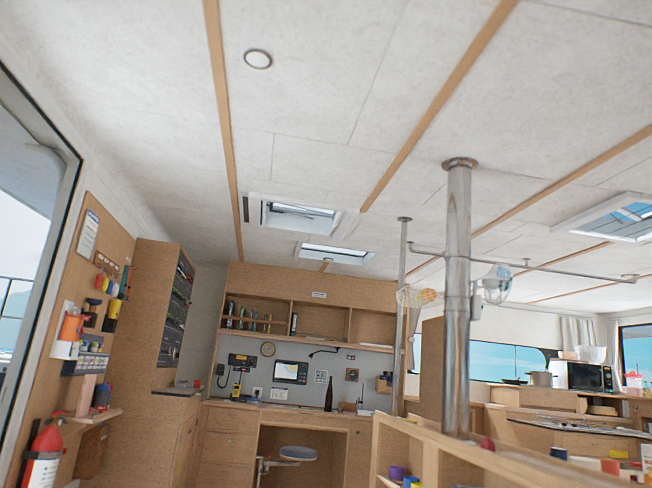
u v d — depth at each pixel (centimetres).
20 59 141.9
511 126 160.0
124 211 259.1
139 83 158.3
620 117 148.3
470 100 148.1
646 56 121.4
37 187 272.9
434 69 135.4
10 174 257.0
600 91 137.0
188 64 145.3
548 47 122.0
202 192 254.8
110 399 261.7
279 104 161.9
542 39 119.5
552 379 410.8
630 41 117.0
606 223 251.9
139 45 138.8
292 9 118.6
